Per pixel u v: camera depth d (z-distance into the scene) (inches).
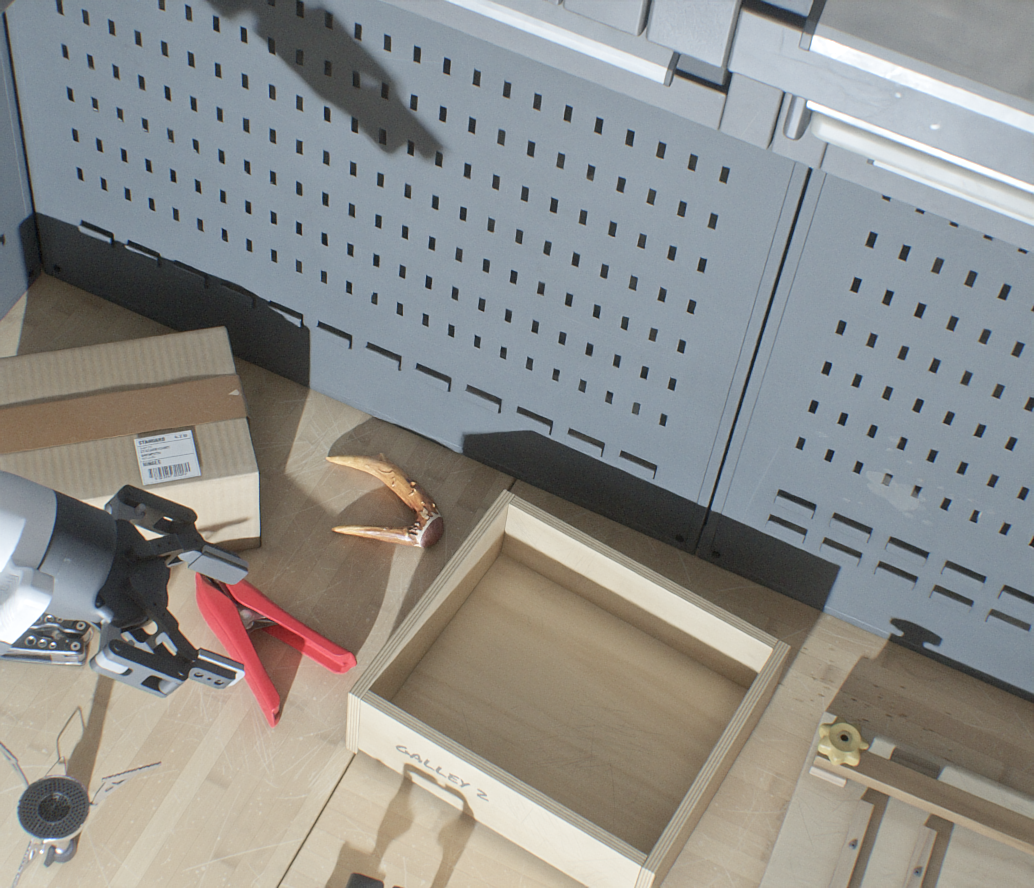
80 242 73.48
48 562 46.86
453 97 59.06
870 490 63.61
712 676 66.70
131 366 67.71
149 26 62.88
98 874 61.02
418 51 62.79
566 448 69.28
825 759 63.96
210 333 68.97
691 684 66.43
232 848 61.97
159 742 64.05
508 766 63.87
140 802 62.67
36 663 65.39
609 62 43.37
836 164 44.06
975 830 63.37
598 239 60.74
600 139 57.60
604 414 66.92
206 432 66.24
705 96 44.33
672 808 63.46
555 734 64.76
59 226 73.33
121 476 64.80
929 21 23.78
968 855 63.37
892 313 57.43
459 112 59.41
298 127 63.21
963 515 62.47
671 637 66.87
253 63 61.95
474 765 60.41
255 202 67.03
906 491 62.86
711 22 26.21
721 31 26.24
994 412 58.51
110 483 64.58
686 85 44.35
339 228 66.02
